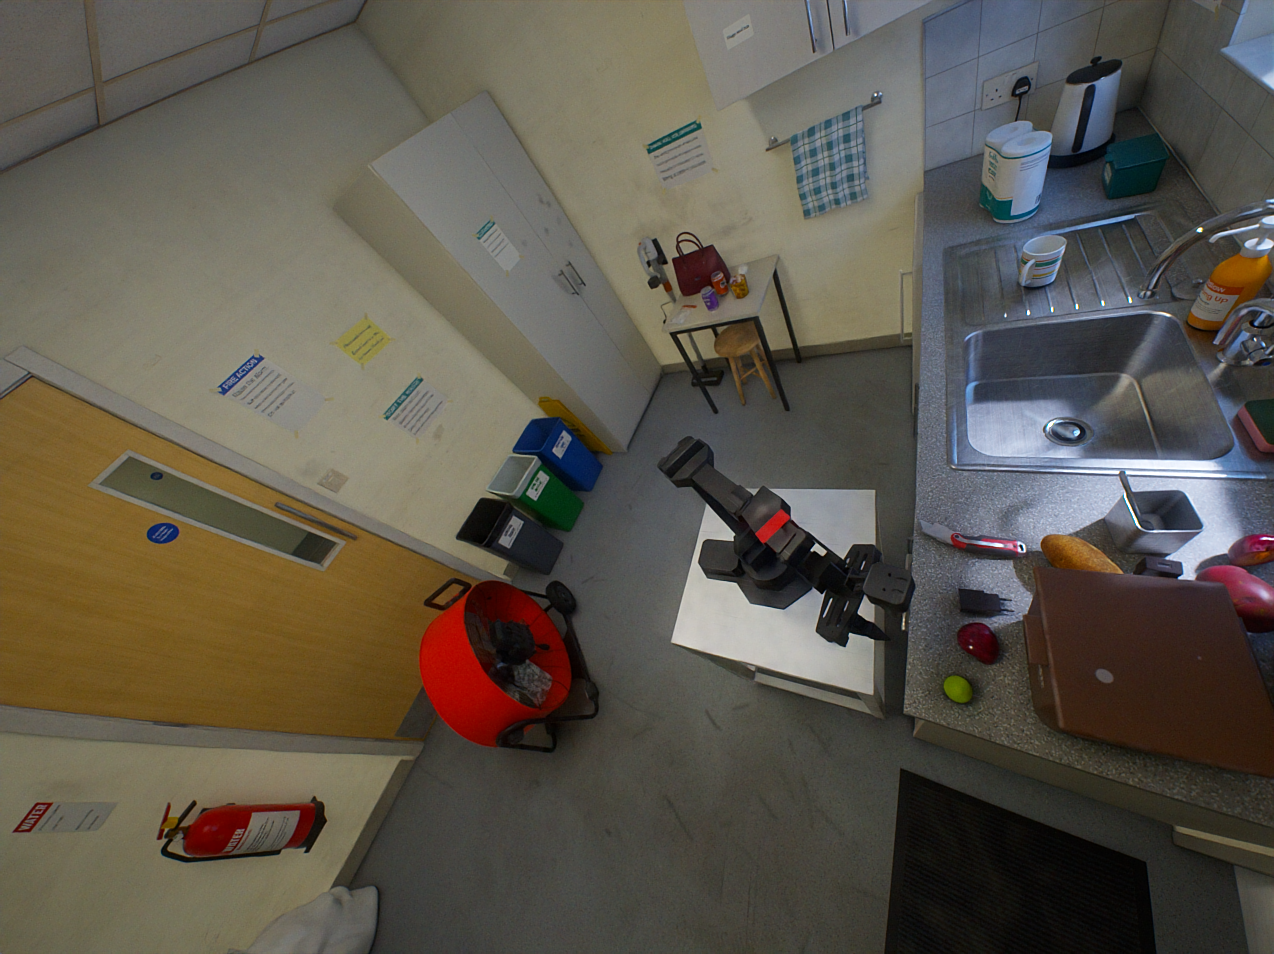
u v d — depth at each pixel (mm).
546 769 1684
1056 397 917
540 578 2409
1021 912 899
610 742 1629
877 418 1956
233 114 1409
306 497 1634
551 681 1764
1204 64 838
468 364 2239
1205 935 757
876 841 1100
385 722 1916
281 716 1581
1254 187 713
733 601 958
